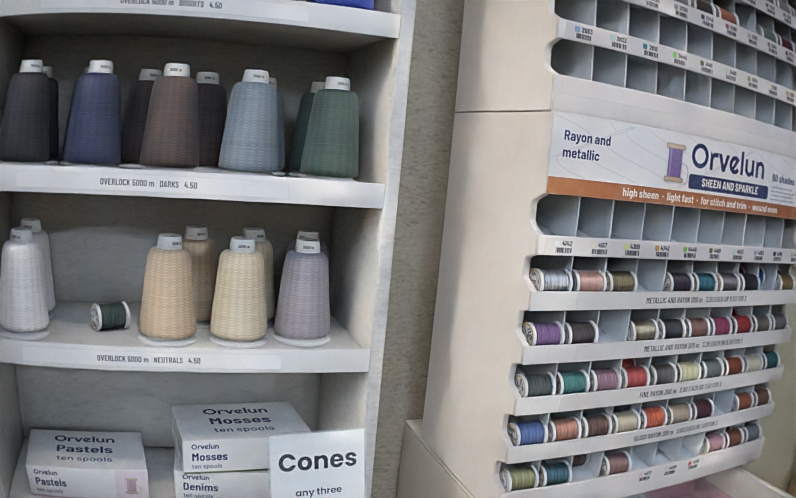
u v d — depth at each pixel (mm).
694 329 781
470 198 830
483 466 762
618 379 753
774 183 785
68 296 815
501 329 743
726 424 832
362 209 791
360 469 689
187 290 699
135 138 723
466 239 836
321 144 710
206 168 748
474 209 818
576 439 742
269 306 807
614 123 682
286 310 747
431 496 898
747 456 869
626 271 746
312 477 665
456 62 946
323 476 671
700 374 797
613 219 788
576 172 676
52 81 688
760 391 869
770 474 931
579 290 711
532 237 690
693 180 732
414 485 958
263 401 926
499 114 765
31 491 673
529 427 728
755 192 773
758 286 812
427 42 927
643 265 798
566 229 724
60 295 811
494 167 773
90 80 622
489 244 778
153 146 651
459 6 933
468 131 841
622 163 693
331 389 894
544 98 674
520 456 717
